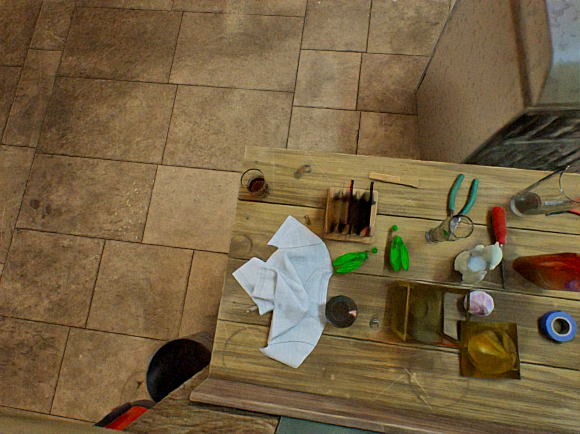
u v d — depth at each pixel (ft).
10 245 5.772
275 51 6.021
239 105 5.886
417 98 5.428
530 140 3.155
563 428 2.162
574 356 2.232
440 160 4.378
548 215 2.381
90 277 5.542
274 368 2.373
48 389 5.268
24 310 5.532
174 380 4.328
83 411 5.163
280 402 2.107
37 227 5.782
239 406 2.069
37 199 5.878
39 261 5.666
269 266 2.469
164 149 5.869
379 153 5.520
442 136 4.282
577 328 2.261
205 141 5.815
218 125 5.850
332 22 6.032
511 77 2.655
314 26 6.048
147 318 5.342
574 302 2.292
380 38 5.897
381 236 2.479
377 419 2.031
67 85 6.252
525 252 2.376
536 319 2.292
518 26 2.620
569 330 2.205
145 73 6.160
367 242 2.440
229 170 5.694
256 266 2.483
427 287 2.336
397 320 2.313
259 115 5.820
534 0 2.413
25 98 6.276
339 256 2.414
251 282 2.471
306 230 2.526
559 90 2.355
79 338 5.374
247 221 2.584
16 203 5.898
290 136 5.702
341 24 6.010
